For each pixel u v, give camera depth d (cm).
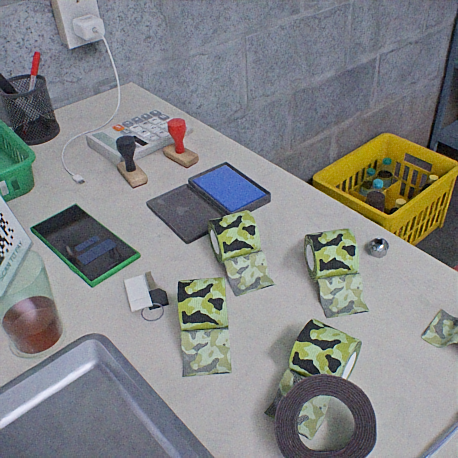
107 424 47.3
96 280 61.1
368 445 41.1
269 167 79.1
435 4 168.6
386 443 44.8
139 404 48.0
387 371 50.4
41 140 87.9
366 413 42.1
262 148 147.9
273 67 134.4
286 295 58.8
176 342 54.5
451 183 167.1
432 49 181.3
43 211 73.5
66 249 65.5
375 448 44.5
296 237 66.4
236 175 75.4
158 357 53.2
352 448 41.2
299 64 140.4
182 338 52.2
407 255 62.8
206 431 46.6
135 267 63.7
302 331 48.0
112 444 45.8
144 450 45.2
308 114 153.6
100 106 98.2
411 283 59.2
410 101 189.3
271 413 47.5
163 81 114.4
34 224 71.3
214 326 53.1
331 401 48.3
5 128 80.9
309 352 47.0
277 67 135.4
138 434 46.4
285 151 155.5
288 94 143.9
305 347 47.2
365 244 64.7
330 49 145.7
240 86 130.2
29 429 47.3
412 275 60.2
